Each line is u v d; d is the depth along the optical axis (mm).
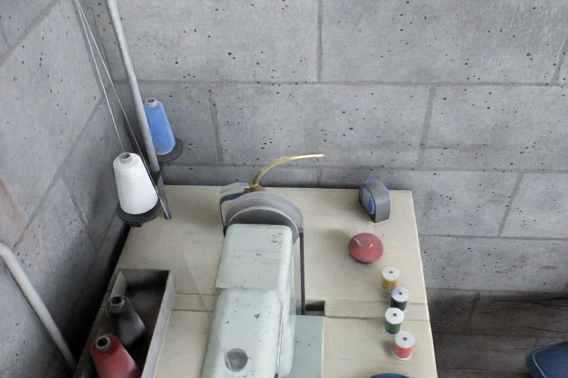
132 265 988
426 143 1047
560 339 1472
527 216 1161
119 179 844
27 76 725
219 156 1110
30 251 743
